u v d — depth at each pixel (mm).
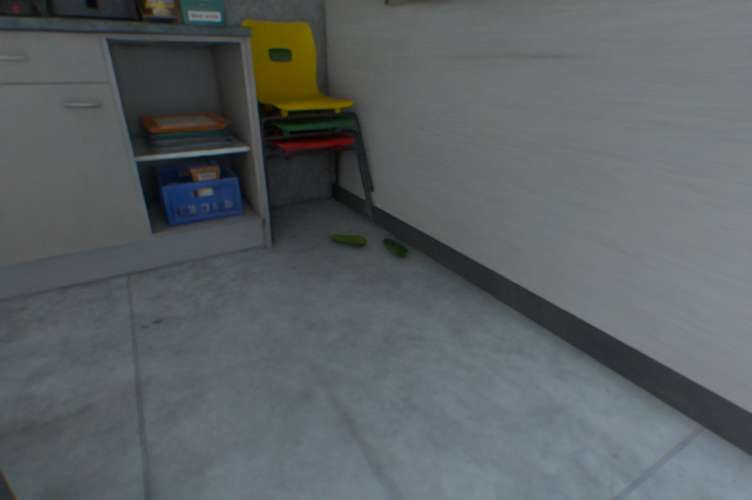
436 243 1746
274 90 2091
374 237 2013
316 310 1422
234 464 879
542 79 1157
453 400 1049
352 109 2143
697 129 868
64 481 841
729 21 788
